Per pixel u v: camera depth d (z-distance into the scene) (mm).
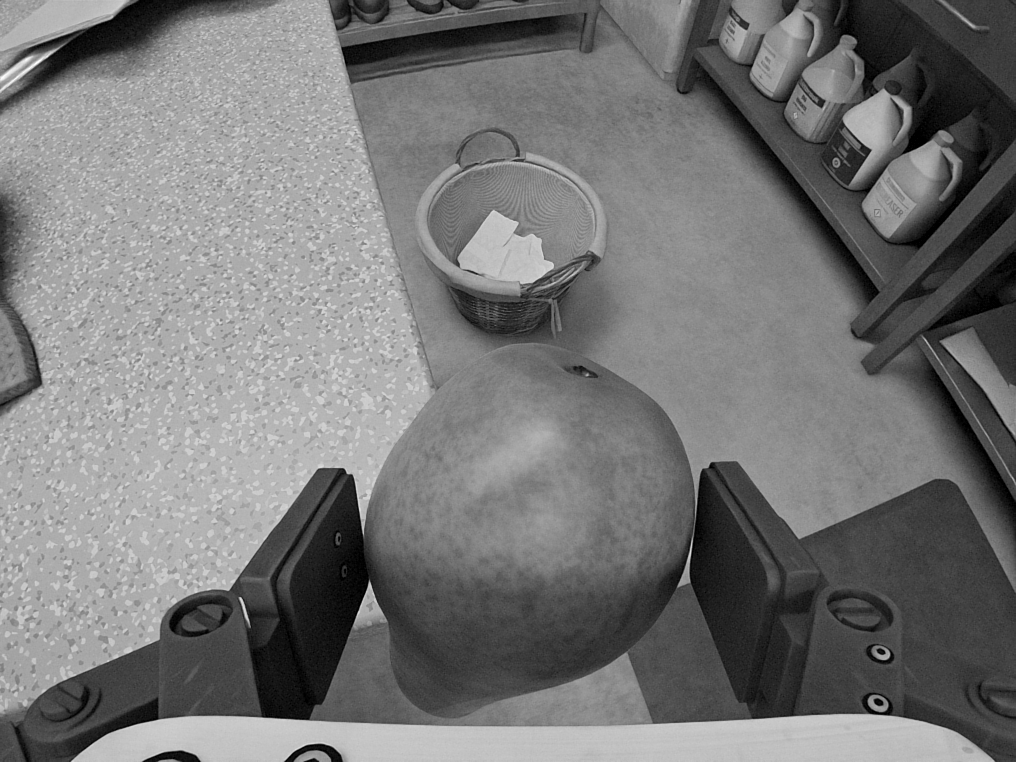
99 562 217
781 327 1377
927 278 1245
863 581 1070
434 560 96
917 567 1083
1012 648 996
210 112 354
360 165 330
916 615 1036
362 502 234
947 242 1038
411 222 1503
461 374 117
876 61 1624
